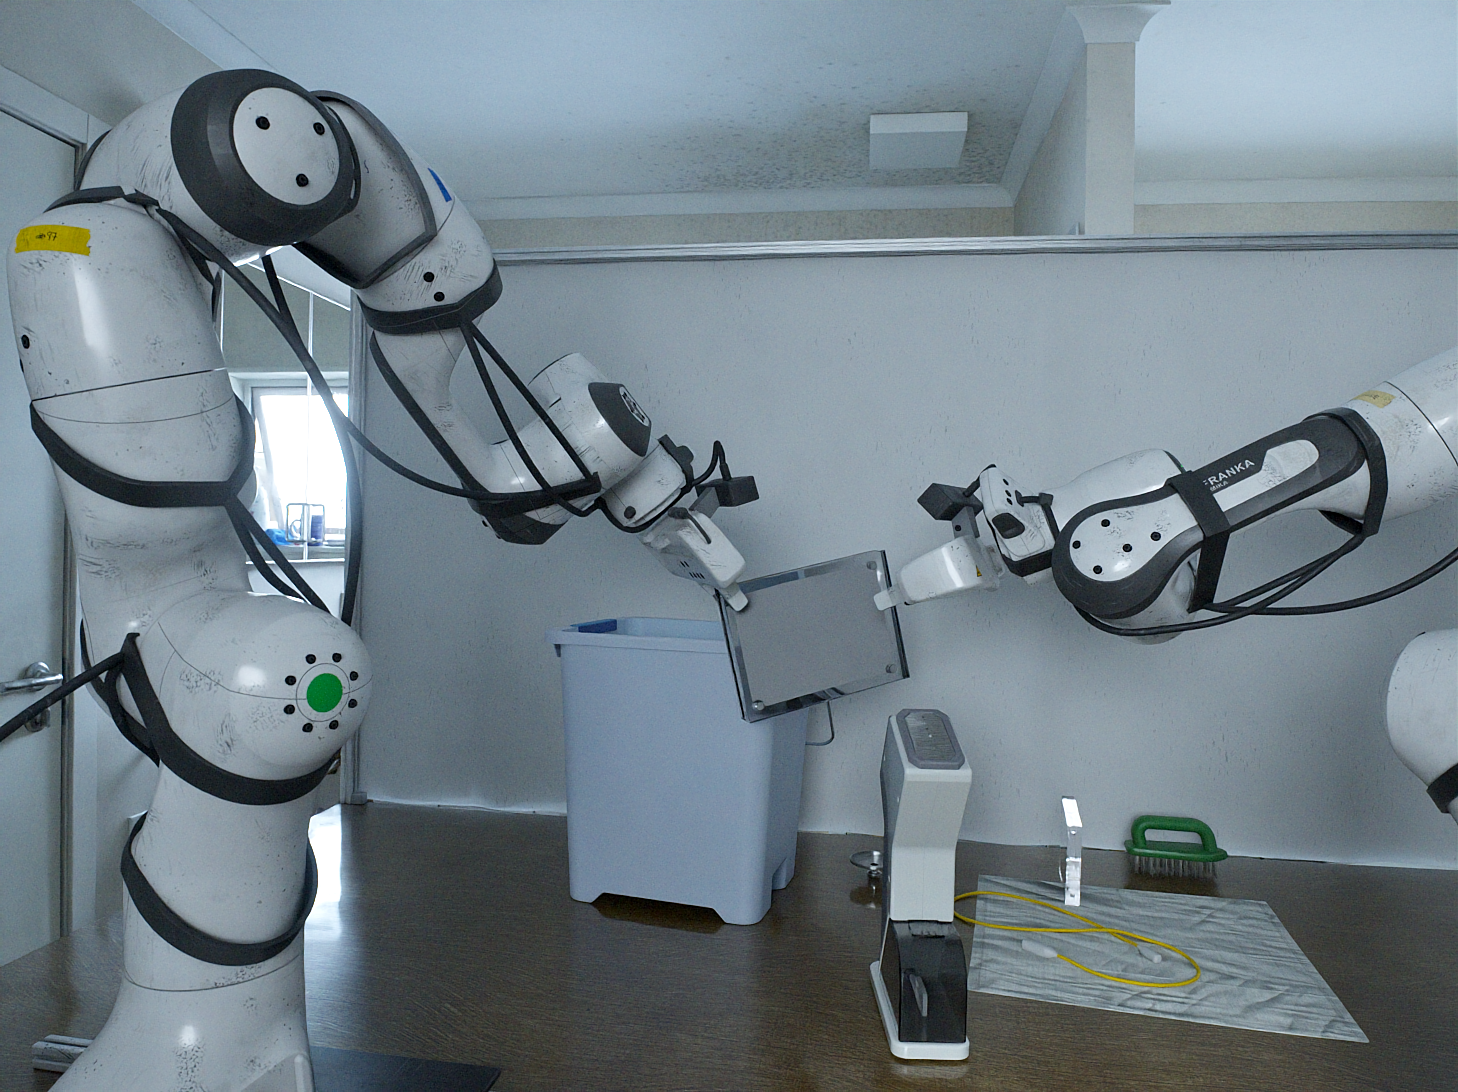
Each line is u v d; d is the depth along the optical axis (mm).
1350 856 1395
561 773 1588
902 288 1497
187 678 559
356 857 1338
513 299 1594
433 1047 843
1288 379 1416
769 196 3080
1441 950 1084
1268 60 2159
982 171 2865
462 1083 742
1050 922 1156
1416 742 576
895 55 2192
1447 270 1382
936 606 1480
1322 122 2463
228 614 576
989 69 2245
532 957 1033
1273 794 1414
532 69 2294
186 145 545
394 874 1275
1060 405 1459
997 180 2933
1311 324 1411
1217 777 1428
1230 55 2143
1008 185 2934
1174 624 836
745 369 1534
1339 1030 897
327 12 2049
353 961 1010
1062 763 1464
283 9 2038
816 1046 861
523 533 905
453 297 744
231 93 545
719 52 2197
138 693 589
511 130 2645
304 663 560
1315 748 1405
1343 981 1004
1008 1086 801
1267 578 1419
